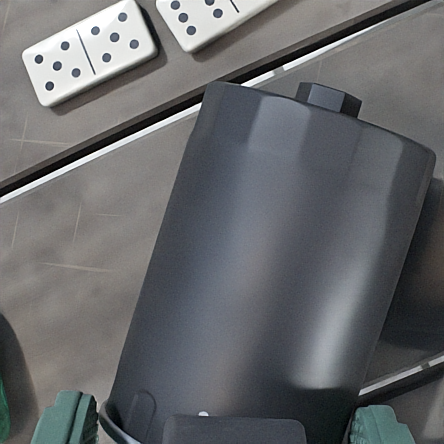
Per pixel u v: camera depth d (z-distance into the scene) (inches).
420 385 12.90
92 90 13.64
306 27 13.04
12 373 14.02
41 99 13.46
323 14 12.99
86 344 13.79
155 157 13.53
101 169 13.68
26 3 13.81
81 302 13.78
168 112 13.83
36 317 13.92
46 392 13.92
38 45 13.45
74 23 13.67
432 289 12.84
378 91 12.92
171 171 13.49
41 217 13.88
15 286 13.98
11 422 14.05
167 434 7.96
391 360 12.96
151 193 13.55
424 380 12.93
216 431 8.01
